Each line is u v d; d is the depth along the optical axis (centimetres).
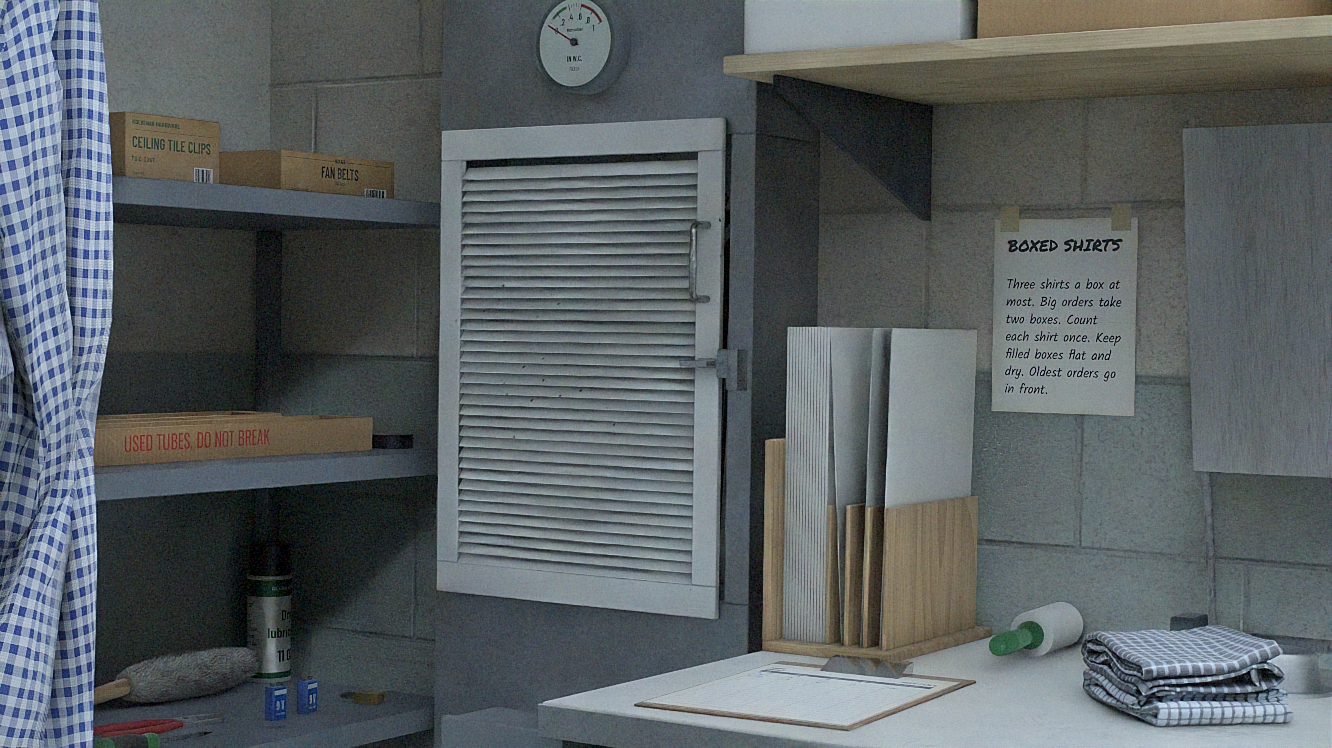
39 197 94.5
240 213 264.4
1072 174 252.2
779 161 262.5
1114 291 248.7
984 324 258.7
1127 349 247.9
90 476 98.3
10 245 92.9
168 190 250.9
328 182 287.8
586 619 272.5
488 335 279.8
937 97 251.7
